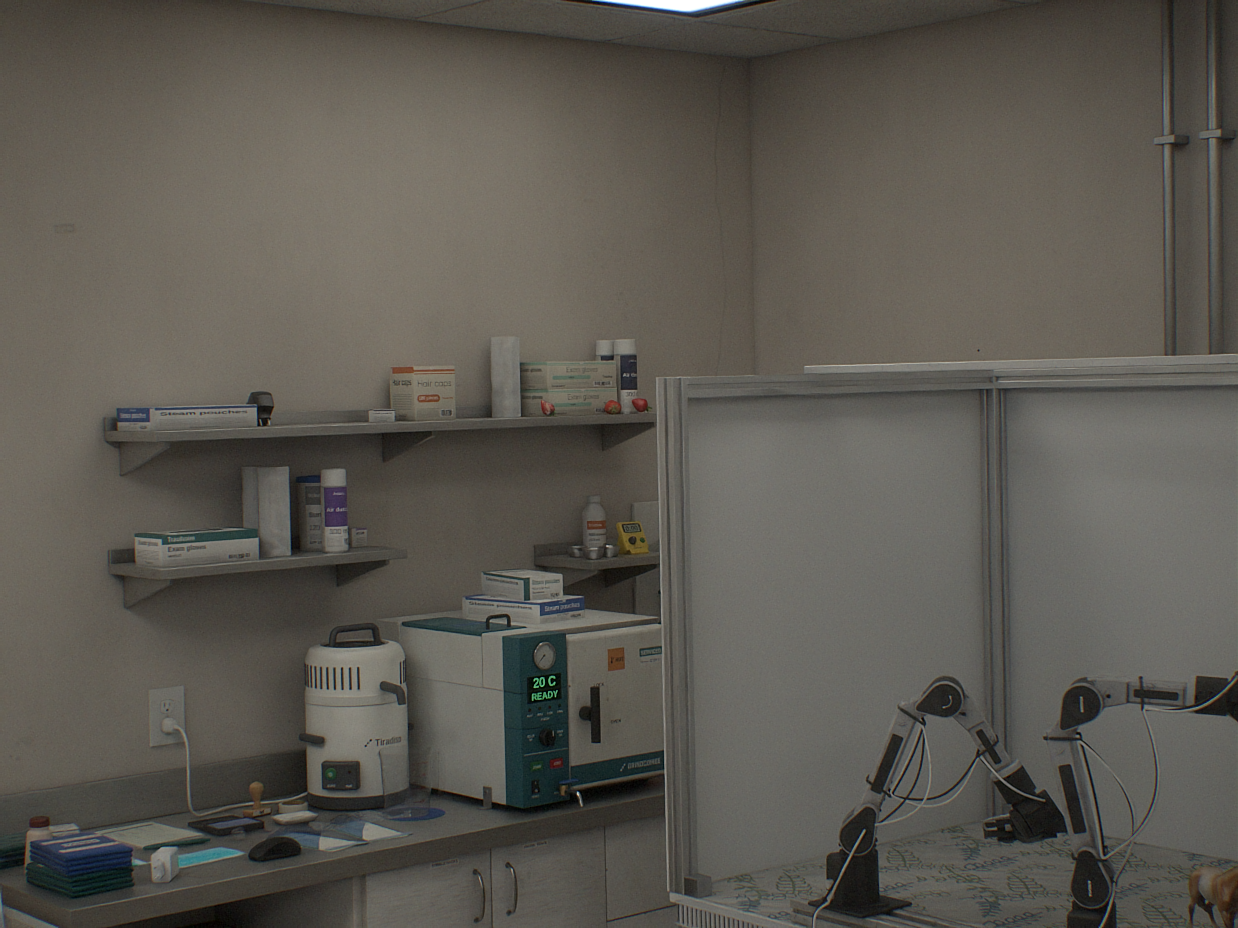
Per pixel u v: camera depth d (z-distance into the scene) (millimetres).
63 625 4526
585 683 4683
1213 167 4645
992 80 5173
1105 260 4939
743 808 4089
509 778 4607
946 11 5117
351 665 4664
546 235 5366
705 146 5719
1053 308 5059
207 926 4646
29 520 4472
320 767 4697
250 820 4531
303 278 4900
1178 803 4221
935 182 5325
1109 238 4928
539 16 5053
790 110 5707
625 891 4751
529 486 5342
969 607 4508
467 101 5199
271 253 4844
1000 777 3563
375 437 5037
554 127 5378
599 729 4645
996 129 5170
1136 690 3229
